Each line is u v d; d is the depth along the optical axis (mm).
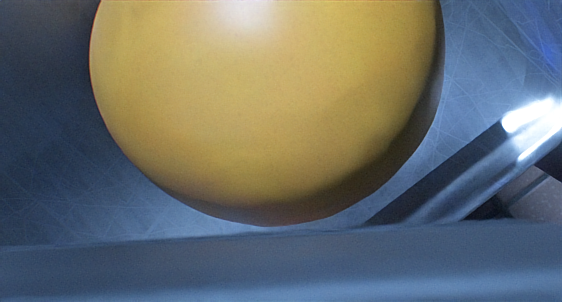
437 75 325
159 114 307
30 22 351
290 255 77
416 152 390
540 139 389
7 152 356
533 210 1354
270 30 299
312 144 306
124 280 67
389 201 390
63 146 360
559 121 390
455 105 390
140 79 306
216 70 300
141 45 305
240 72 300
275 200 314
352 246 80
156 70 304
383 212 390
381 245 80
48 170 360
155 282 66
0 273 73
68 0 353
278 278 65
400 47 311
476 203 385
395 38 310
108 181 365
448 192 391
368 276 65
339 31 303
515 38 392
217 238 87
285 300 64
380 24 308
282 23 299
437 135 391
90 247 86
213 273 68
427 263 68
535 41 393
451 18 385
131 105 310
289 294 64
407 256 74
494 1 388
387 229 88
